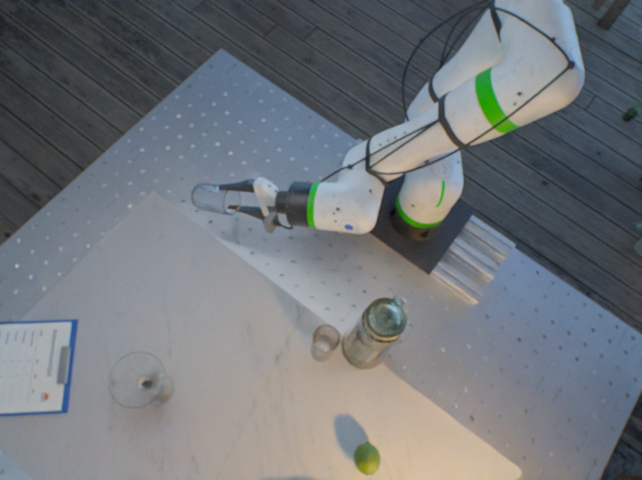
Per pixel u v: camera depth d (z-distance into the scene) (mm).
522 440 1312
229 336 1349
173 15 2627
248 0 2704
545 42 892
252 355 1336
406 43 2681
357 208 1104
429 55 2671
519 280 1473
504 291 1457
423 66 2635
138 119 2388
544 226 2350
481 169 2435
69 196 1458
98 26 2573
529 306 1446
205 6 2665
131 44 2541
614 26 2844
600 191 2443
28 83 2412
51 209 1440
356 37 2670
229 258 1427
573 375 1384
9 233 2139
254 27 2641
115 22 2583
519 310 1440
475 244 1504
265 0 2714
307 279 1424
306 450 1262
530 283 1472
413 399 1327
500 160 2463
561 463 1299
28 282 1360
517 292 1459
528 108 924
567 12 928
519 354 1394
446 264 1429
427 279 1452
